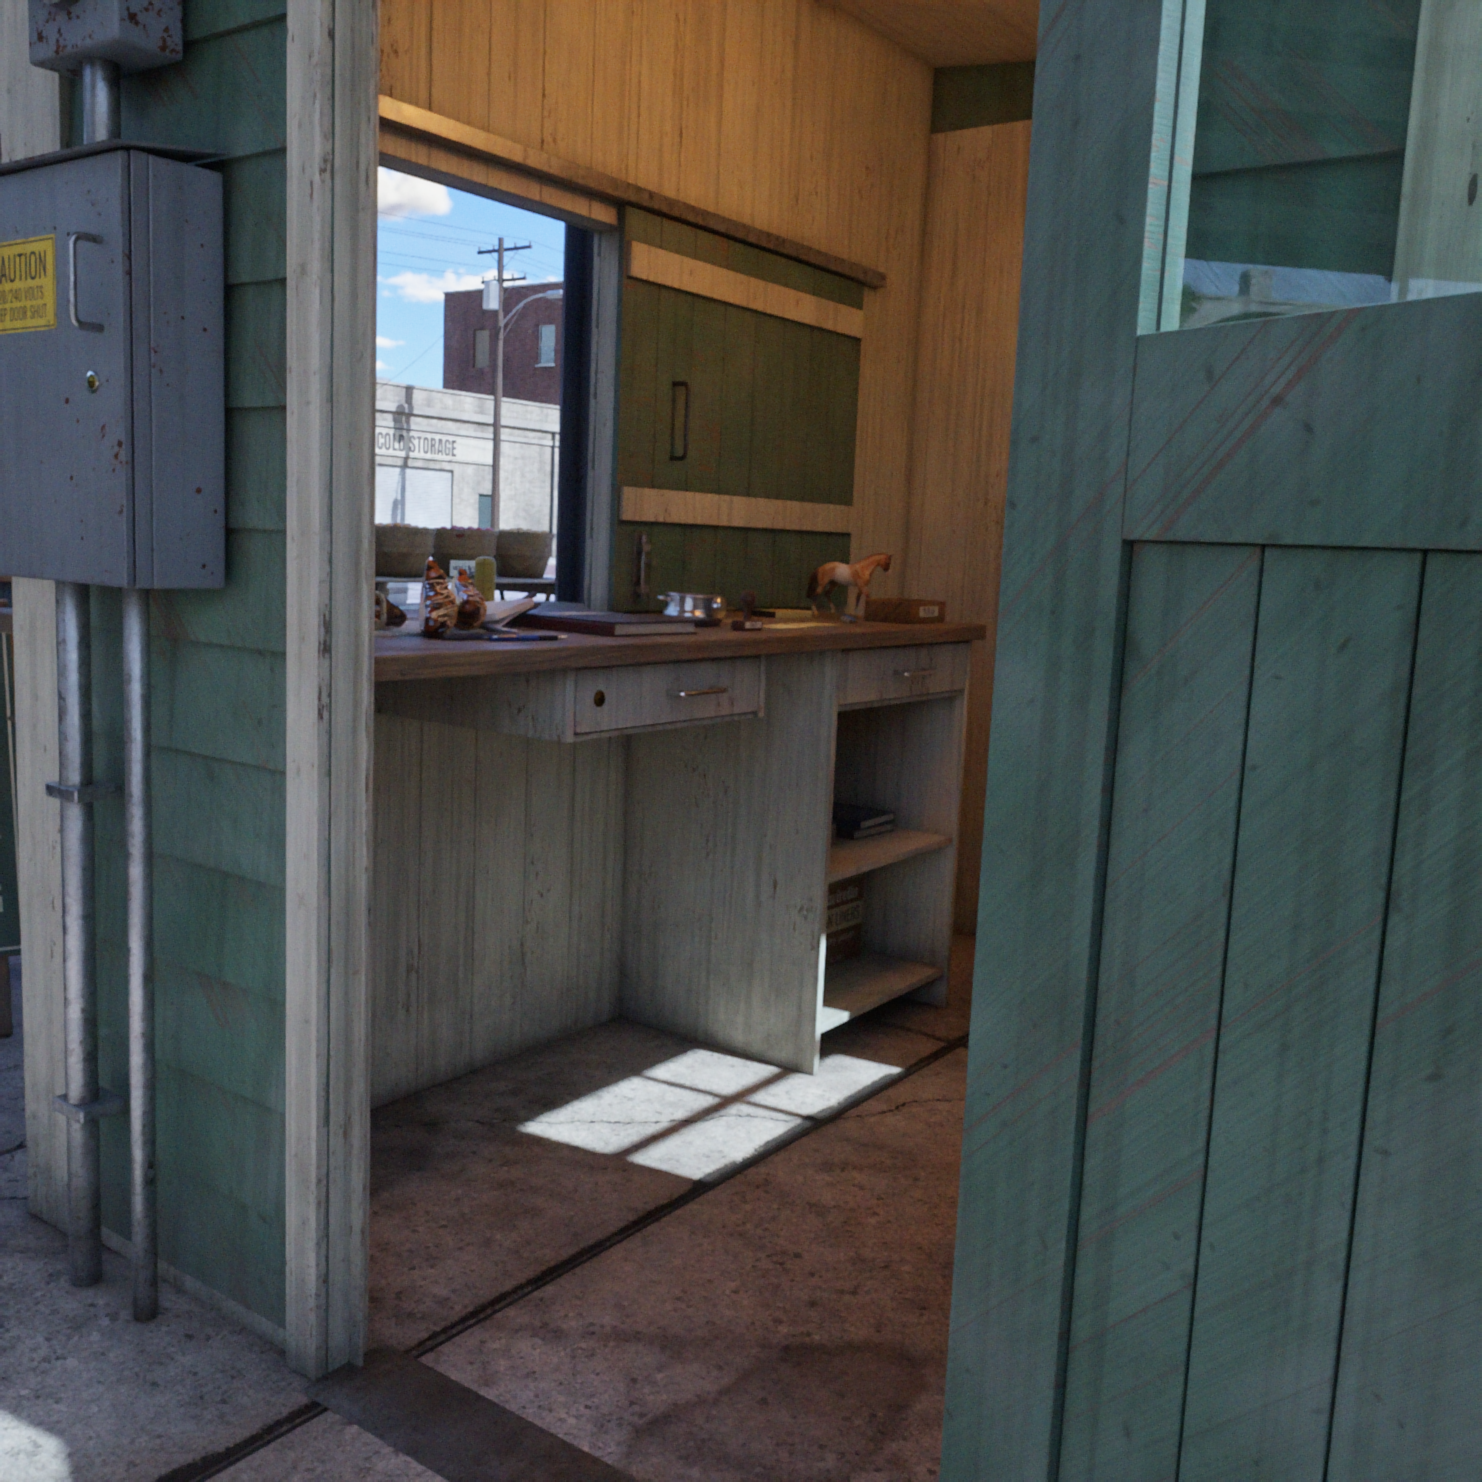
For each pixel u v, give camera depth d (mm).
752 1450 1711
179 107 1773
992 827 1113
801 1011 2926
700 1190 2393
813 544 3620
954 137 3861
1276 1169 912
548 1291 2049
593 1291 2054
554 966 3029
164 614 1878
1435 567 807
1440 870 811
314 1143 1765
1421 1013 824
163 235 1655
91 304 1660
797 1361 1901
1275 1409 919
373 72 1626
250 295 1728
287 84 1627
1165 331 952
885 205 3758
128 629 1799
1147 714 989
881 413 3862
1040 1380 1089
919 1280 2125
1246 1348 937
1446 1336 818
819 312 3501
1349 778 858
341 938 1760
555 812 2976
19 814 2126
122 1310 1953
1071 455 1028
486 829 2816
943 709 3323
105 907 2027
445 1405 1765
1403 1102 835
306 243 1631
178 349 1687
